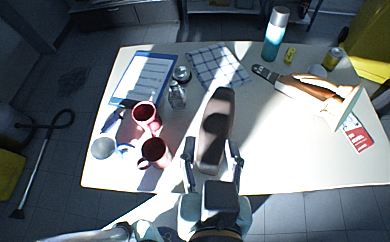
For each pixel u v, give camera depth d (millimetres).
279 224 1133
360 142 610
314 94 578
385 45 1319
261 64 806
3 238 1148
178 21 2091
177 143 658
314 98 563
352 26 1659
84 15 1970
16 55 1803
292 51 816
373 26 1256
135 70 825
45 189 1309
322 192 1201
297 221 1129
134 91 769
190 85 771
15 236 1151
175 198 730
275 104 708
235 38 1964
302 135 643
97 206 1244
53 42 2065
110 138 585
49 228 1170
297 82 648
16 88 1825
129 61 862
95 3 1894
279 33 663
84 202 1258
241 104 716
